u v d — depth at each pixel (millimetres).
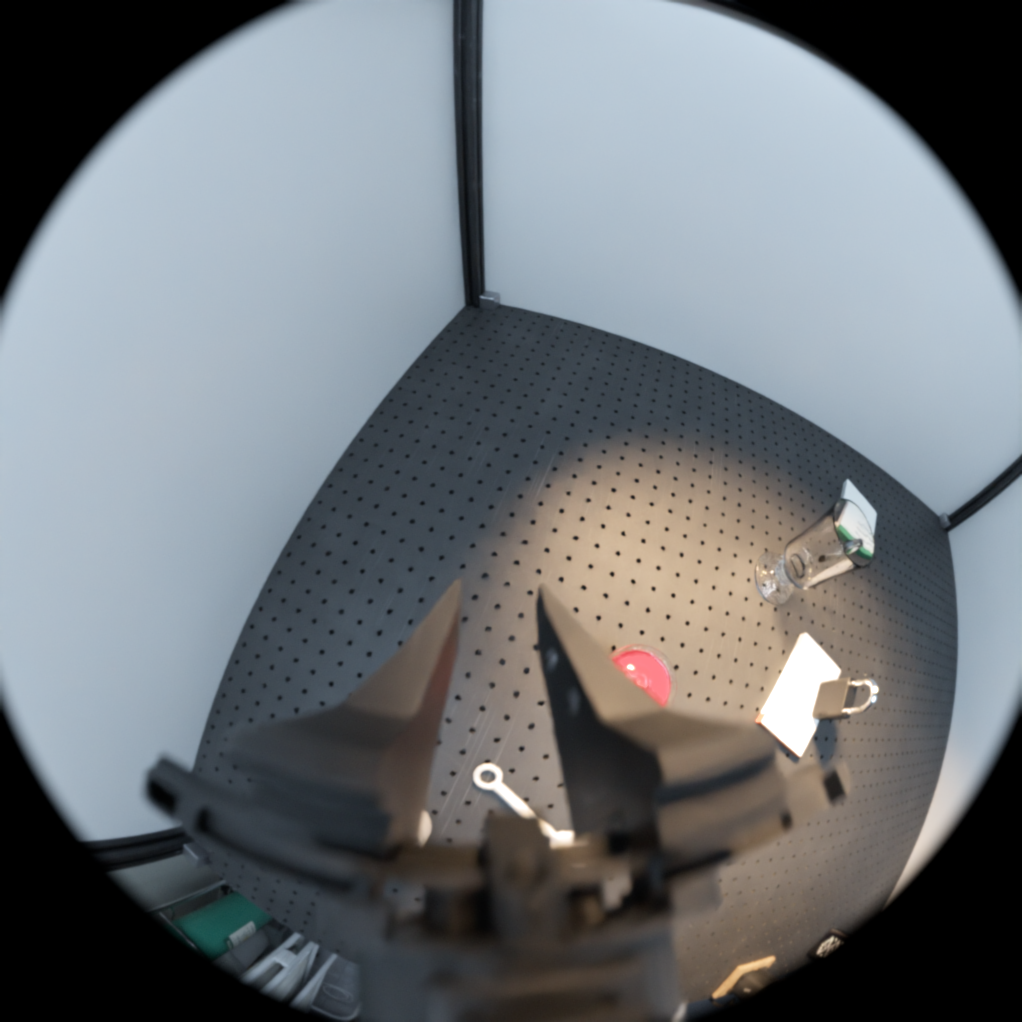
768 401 519
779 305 377
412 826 57
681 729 52
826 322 348
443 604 99
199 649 258
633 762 50
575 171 341
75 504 108
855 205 174
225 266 171
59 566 93
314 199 209
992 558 219
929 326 211
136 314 117
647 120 234
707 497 422
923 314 207
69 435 93
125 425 142
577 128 278
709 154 242
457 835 242
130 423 146
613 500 416
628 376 518
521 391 494
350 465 432
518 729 300
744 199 274
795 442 478
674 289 449
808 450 472
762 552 387
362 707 60
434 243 421
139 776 137
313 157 174
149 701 180
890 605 339
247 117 89
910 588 348
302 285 260
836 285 291
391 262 363
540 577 372
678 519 407
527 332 561
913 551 381
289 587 355
